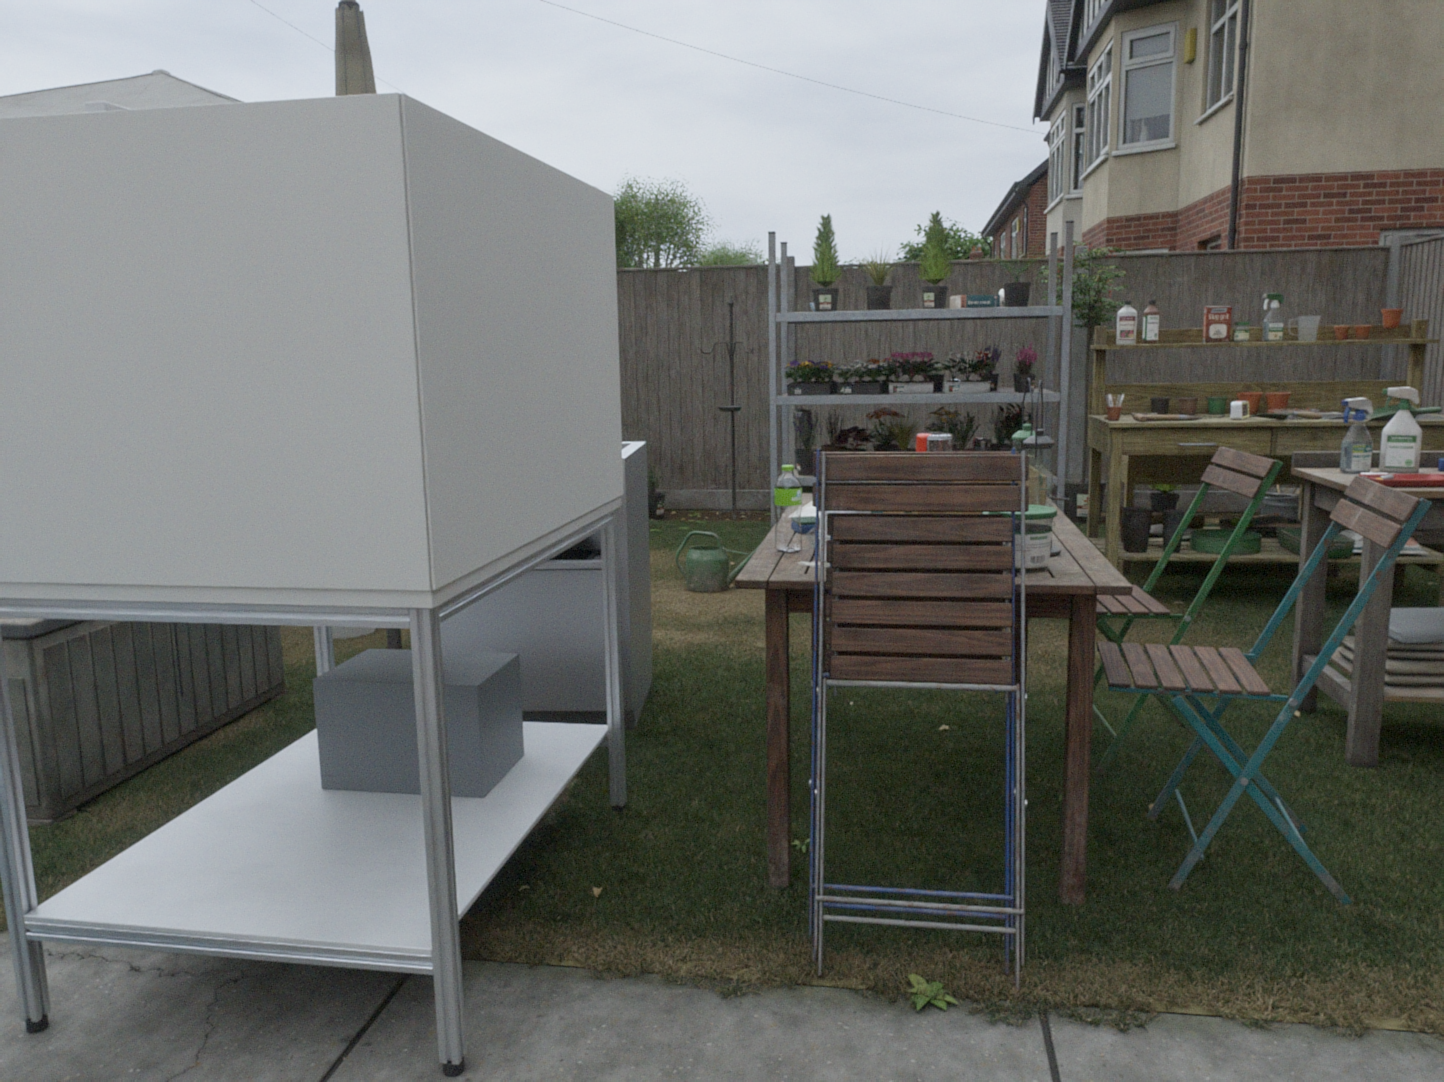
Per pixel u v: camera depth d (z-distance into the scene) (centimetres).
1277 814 239.2
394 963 187.6
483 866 214.9
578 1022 203.8
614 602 284.6
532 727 294.0
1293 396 535.7
